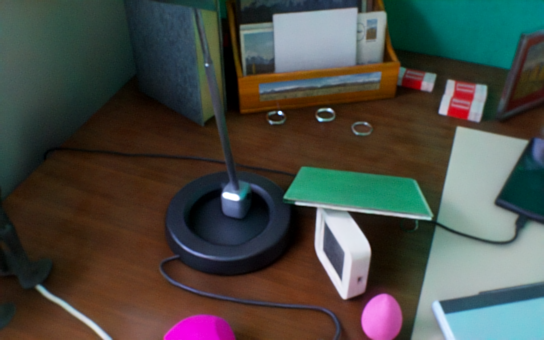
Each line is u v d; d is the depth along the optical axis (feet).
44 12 2.871
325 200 1.915
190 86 2.643
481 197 2.374
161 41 2.613
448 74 3.105
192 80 2.607
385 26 2.908
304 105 2.856
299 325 1.926
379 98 2.913
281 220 2.174
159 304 1.989
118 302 1.995
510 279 2.057
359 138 2.685
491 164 2.531
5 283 2.054
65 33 3.058
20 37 2.757
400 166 2.536
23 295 2.015
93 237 2.221
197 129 2.736
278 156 2.586
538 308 1.898
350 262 1.848
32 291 2.029
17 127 2.883
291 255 2.154
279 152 2.608
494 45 3.188
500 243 2.168
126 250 2.172
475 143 2.642
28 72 2.865
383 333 1.798
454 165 2.526
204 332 1.754
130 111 2.845
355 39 2.812
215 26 2.526
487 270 2.088
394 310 1.778
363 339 1.886
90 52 3.301
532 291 1.948
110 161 2.560
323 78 2.769
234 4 2.897
